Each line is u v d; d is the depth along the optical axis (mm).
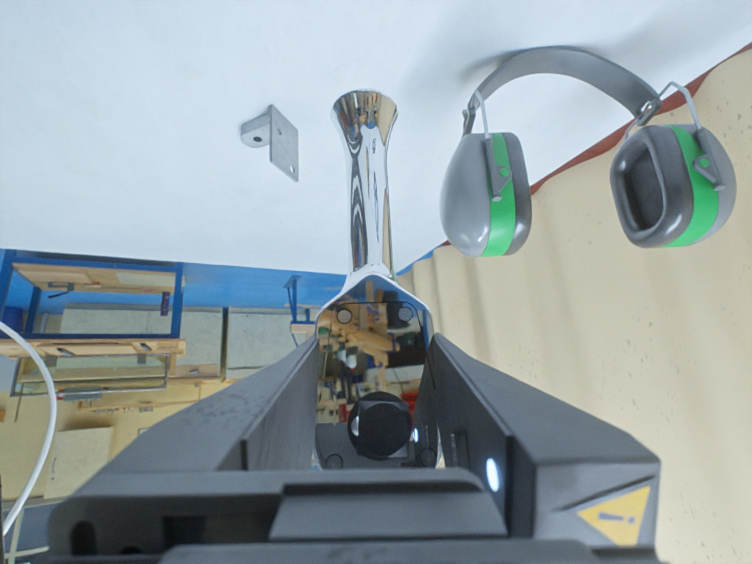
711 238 449
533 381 653
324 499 53
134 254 814
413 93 438
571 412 75
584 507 60
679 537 451
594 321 554
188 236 750
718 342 427
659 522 467
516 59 384
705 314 438
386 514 50
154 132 467
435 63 400
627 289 529
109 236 725
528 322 677
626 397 511
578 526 61
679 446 461
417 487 55
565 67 406
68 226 676
